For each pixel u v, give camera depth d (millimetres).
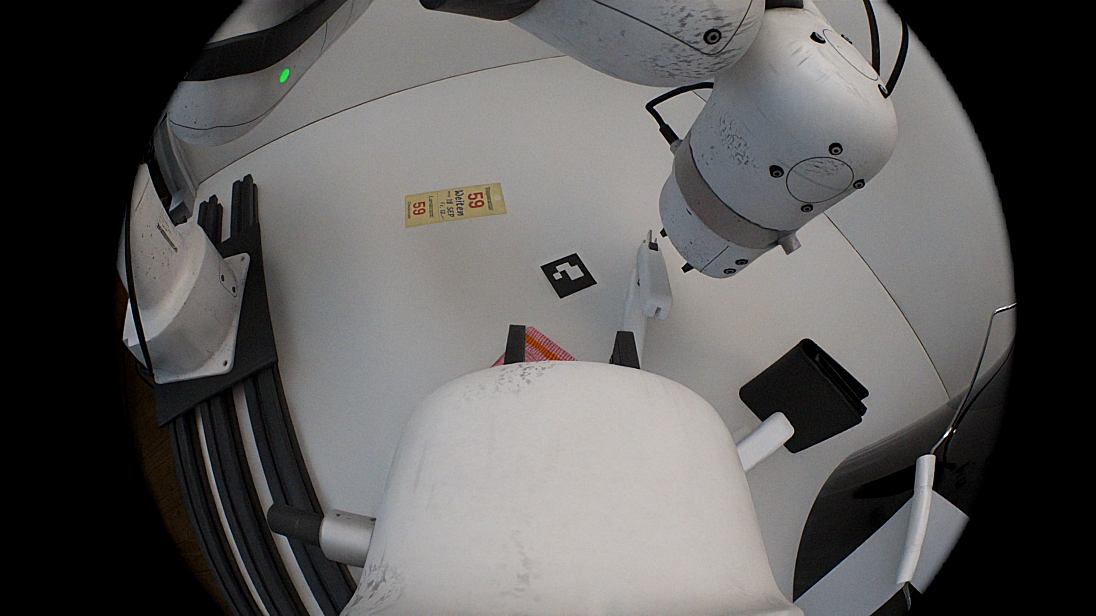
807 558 269
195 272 230
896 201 395
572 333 371
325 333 340
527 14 90
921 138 315
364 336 344
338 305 355
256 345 287
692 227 219
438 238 405
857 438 348
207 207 366
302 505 240
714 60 94
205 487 237
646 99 588
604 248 423
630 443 61
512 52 583
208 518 214
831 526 260
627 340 104
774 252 456
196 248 240
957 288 342
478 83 561
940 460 169
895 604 135
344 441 297
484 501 53
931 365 409
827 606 215
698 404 76
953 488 138
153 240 176
